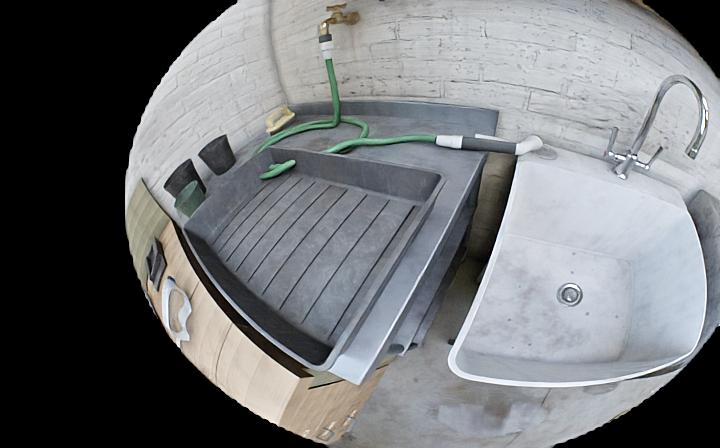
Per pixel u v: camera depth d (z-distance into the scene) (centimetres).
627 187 41.0
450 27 34.8
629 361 26.1
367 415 47.3
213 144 42.8
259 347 15.8
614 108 36.9
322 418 18.3
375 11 33.0
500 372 21.5
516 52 36.0
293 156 38.3
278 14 30.6
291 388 11.9
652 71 23.1
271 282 23.6
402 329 46.7
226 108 43.7
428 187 32.1
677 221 37.8
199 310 16.1
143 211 16.8
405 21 35.2
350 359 17.3
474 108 51.1
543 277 56.7
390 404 55.5
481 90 47.6
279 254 27.2
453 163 42.8
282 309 20.8
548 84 39.9
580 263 58.8
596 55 28.4
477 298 25.6
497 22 30.6
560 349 39.2
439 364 75.6
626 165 40.6
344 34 40.5
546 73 37.8
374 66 49.0
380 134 52.7
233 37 24.8
